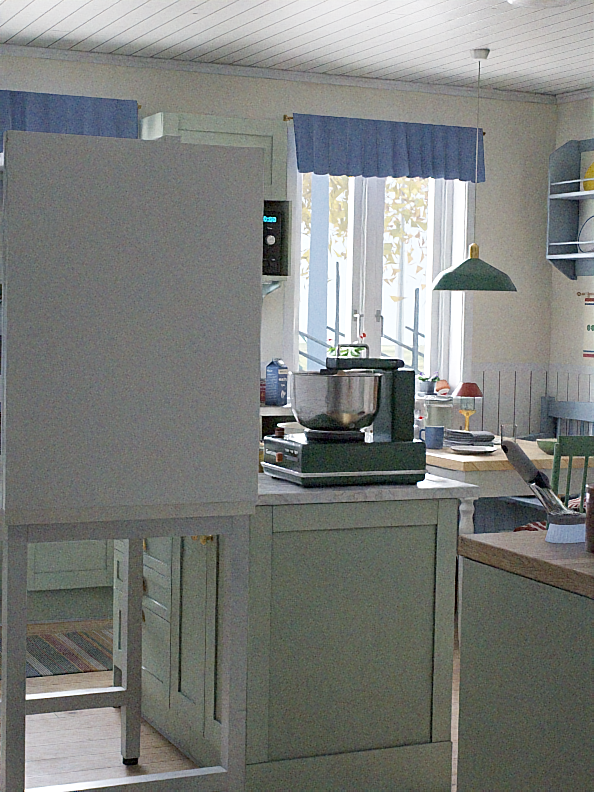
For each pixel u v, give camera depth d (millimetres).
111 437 3276
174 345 3326
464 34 5878
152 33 5997
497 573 2674
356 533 3798
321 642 3776
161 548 4326
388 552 3840
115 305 3261
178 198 3308
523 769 2596
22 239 3164
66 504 3242
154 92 6622
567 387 7426
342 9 5437
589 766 2412
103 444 3269
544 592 2532
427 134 7135
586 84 7093
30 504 3208
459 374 7366
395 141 7075
